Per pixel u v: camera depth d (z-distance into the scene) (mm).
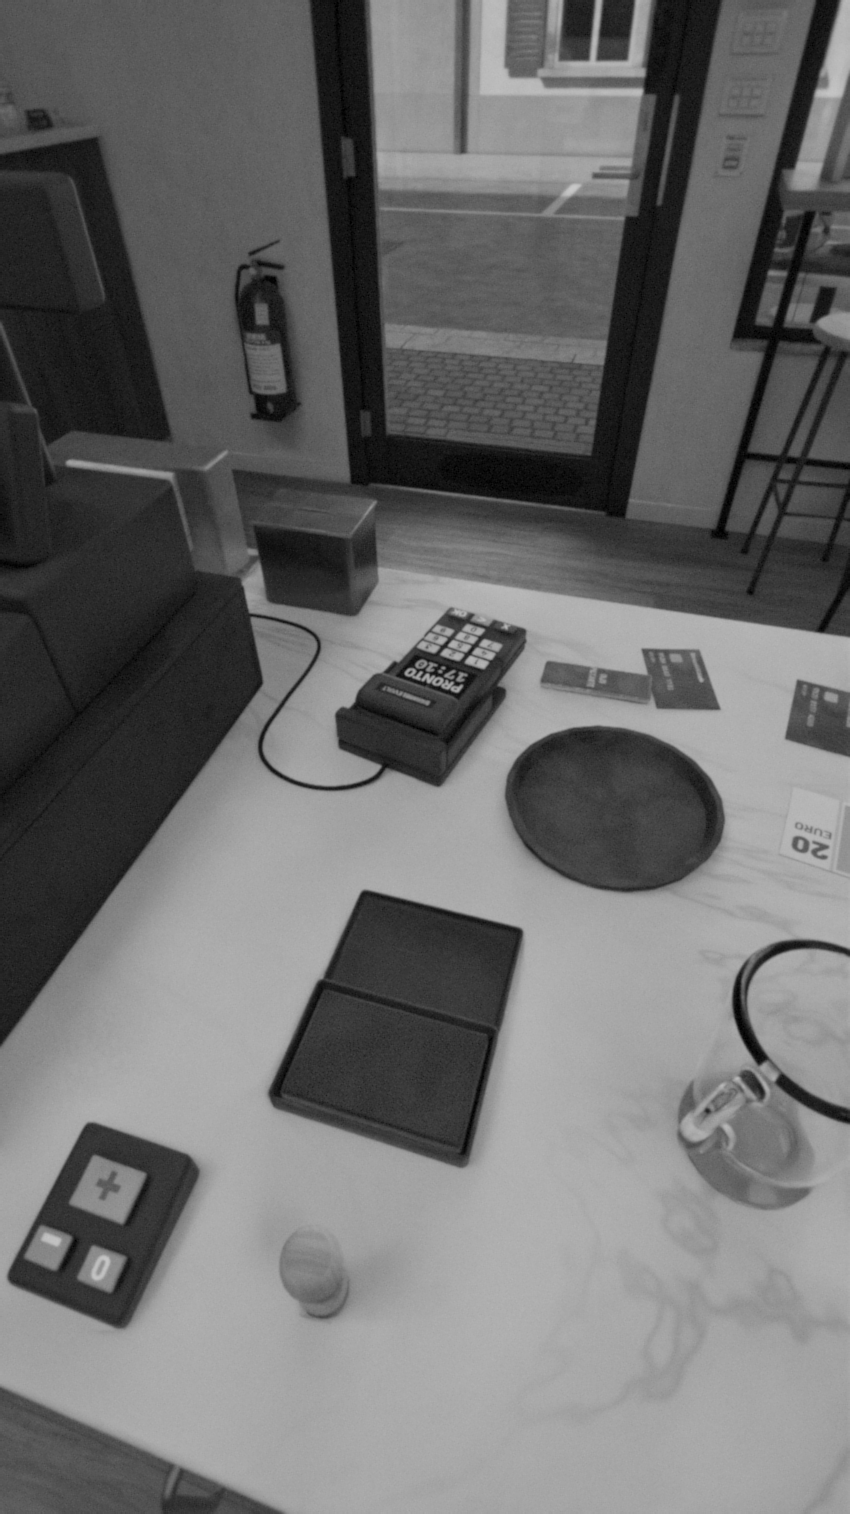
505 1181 378
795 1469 302
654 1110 402
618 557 2619
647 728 620
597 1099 407
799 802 558
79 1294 334
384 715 575
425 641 650
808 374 2354
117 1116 403
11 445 397
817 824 543
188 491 720
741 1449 306
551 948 473
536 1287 346
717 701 642
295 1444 309
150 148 2459
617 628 723
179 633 531
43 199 371
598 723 625
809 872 514
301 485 3056
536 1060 422
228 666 592
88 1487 960
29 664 417
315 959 470
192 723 557
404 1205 371
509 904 497
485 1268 352
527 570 2562
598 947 474
